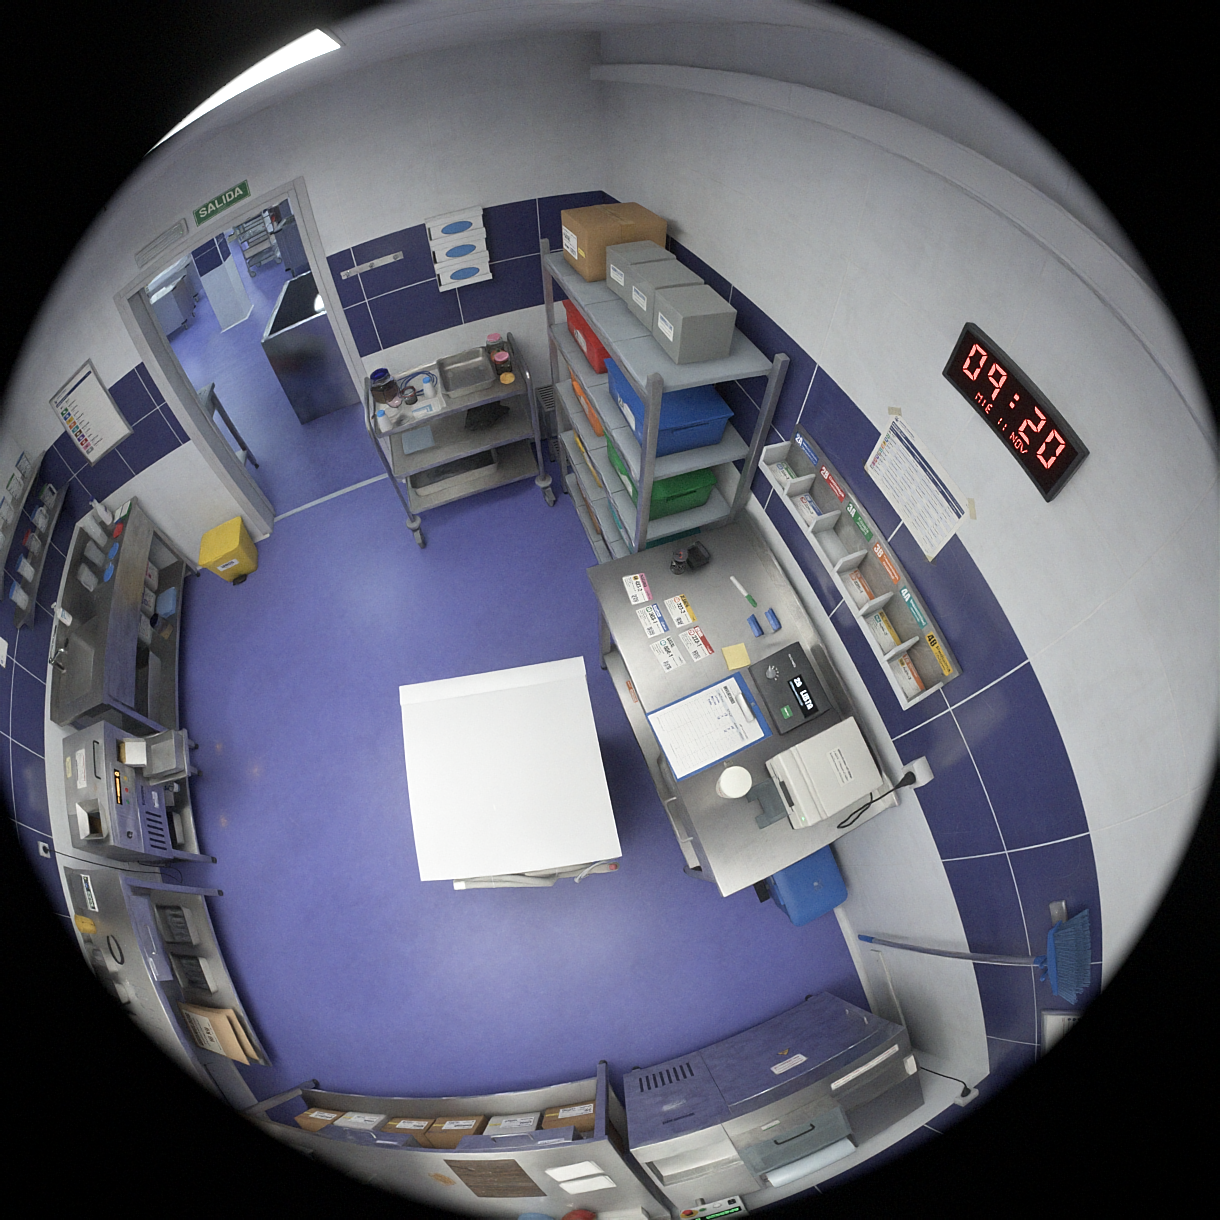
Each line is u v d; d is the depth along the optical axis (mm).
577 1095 1332
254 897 1863
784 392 1369
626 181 1648
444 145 1433
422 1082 1440
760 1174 623
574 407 2200
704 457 1601
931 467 925
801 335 1180
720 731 1482
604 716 2418
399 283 1991
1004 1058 584
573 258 1547
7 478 997
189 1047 723
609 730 2385
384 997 1691
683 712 1512
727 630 1643
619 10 551
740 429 1705
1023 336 551
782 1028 1417
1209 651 272
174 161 692
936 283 686
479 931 1911
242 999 1504
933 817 1181
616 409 1709
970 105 289
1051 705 715
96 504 1804
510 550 2862
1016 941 759
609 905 1988
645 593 1707
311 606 2696
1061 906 605
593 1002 1749
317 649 2568
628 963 1848
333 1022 1563
